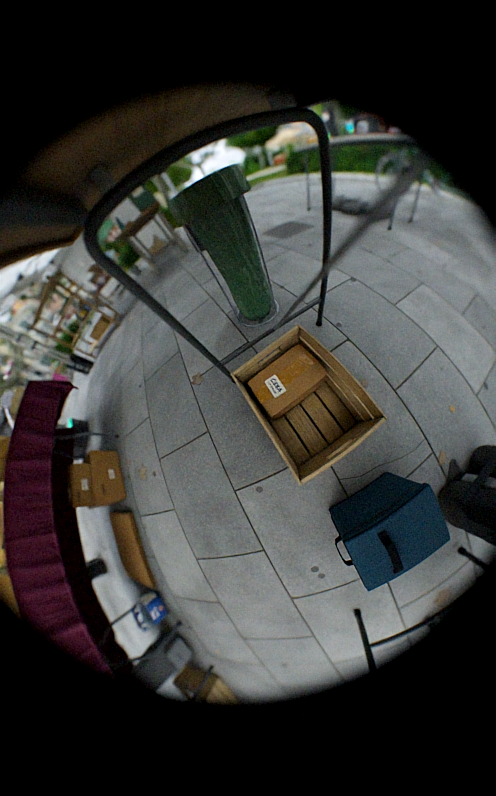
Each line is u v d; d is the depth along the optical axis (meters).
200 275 1.214
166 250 2.649
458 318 0.250
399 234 0.463
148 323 1.331
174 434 0.754
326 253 0.285
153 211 1.119
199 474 0.628
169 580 0.480
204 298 1.027
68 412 2.342
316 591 0.261
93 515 0.946
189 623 0.324
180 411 0.780
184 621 0.336
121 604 0.490
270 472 0.513
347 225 0.695
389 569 0.120
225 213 0.267
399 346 0.408
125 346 1.440
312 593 0.263
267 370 0.494
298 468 0.435
